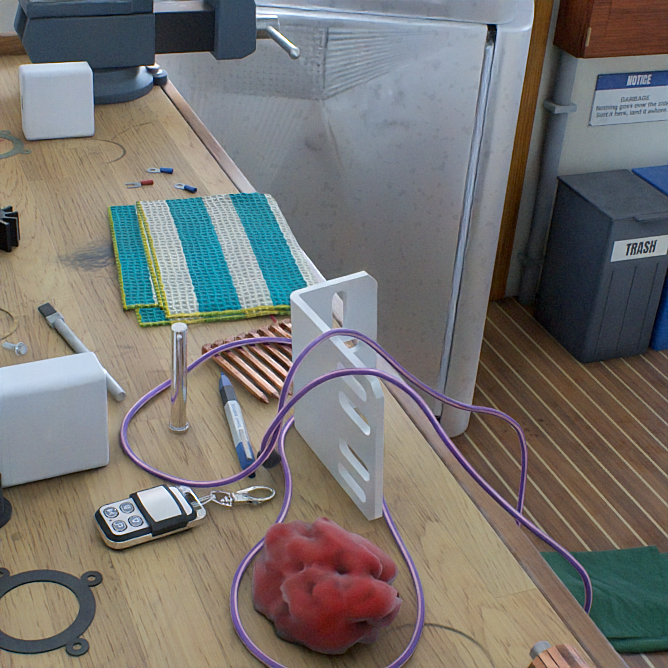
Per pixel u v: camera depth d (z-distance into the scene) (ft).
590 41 8.332
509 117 6.685
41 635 2.288
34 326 3.270
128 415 2.909
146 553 2.511
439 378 7.610
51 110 4.360
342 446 2.700
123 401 2.990
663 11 8.431
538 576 2.537
